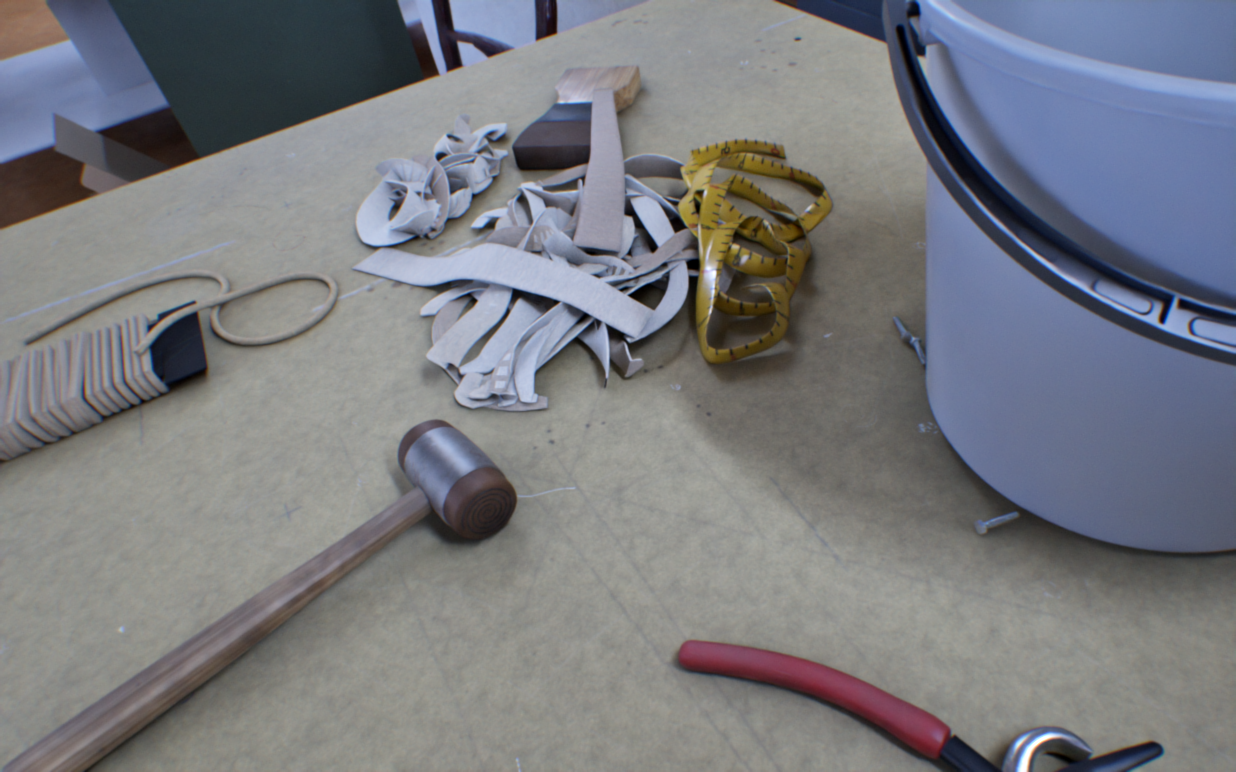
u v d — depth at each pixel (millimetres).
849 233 616
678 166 673
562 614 415
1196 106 224
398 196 738
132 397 577
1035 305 323
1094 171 266
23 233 817
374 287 656
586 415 516
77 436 574
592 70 846
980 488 433
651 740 362
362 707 394
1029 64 254
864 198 647
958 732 346
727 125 768
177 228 777
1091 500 376
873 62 820
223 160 874
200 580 465
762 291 580
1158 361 301
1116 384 320
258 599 418
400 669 406
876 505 435
